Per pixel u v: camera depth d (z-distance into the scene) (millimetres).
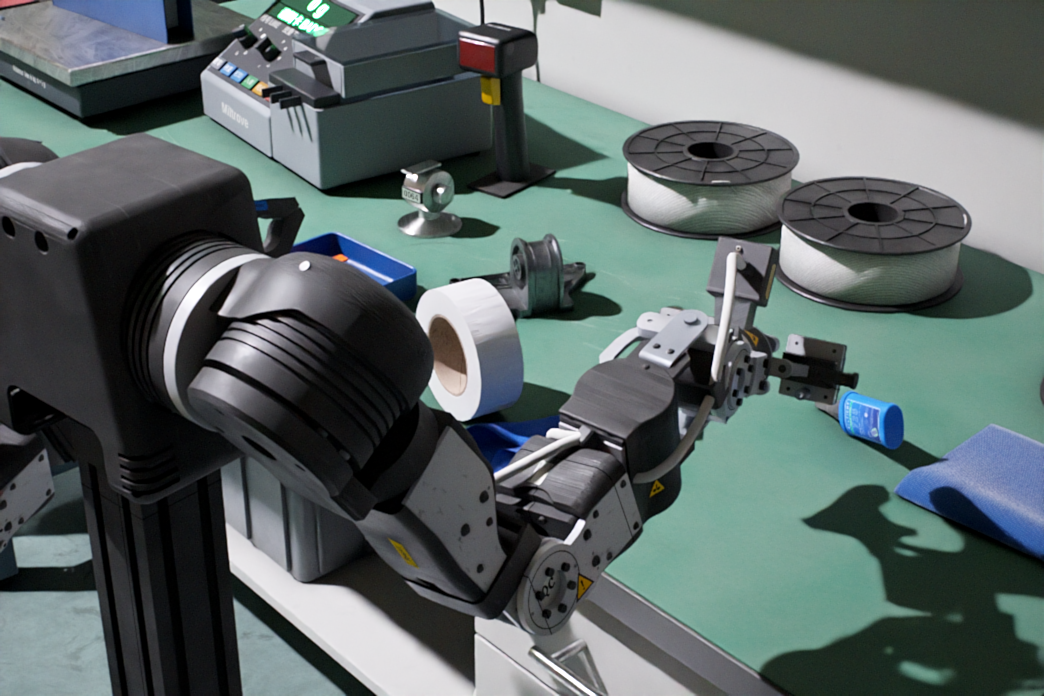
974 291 1656
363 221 1803
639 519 1020
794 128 1913
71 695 2374
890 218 1685
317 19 1999
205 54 2118
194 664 1022
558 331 1572
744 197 1751
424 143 1917
